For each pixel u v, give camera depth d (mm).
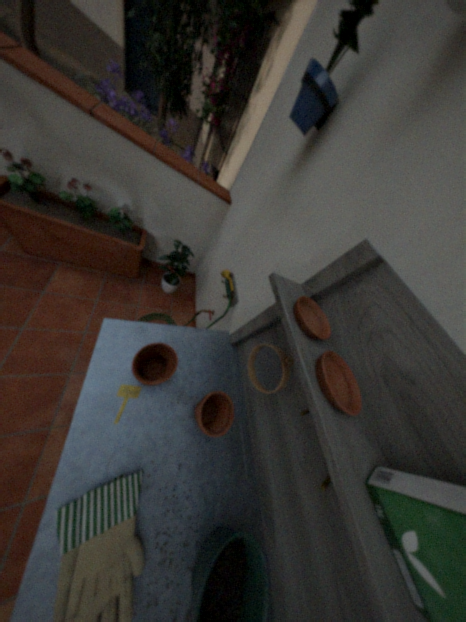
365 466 254
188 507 434
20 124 802
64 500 336
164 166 1017
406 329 293
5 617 606
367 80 464
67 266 1279
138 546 342
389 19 436
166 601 347
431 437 252
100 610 287
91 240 1134
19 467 764
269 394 562
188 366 614
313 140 611
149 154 959
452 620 164
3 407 817
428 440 254
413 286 322
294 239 622
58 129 831
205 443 526
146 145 911
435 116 331
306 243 569
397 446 282
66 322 1113
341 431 262
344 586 316
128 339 544
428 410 258
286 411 491
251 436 610
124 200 1156
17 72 681
